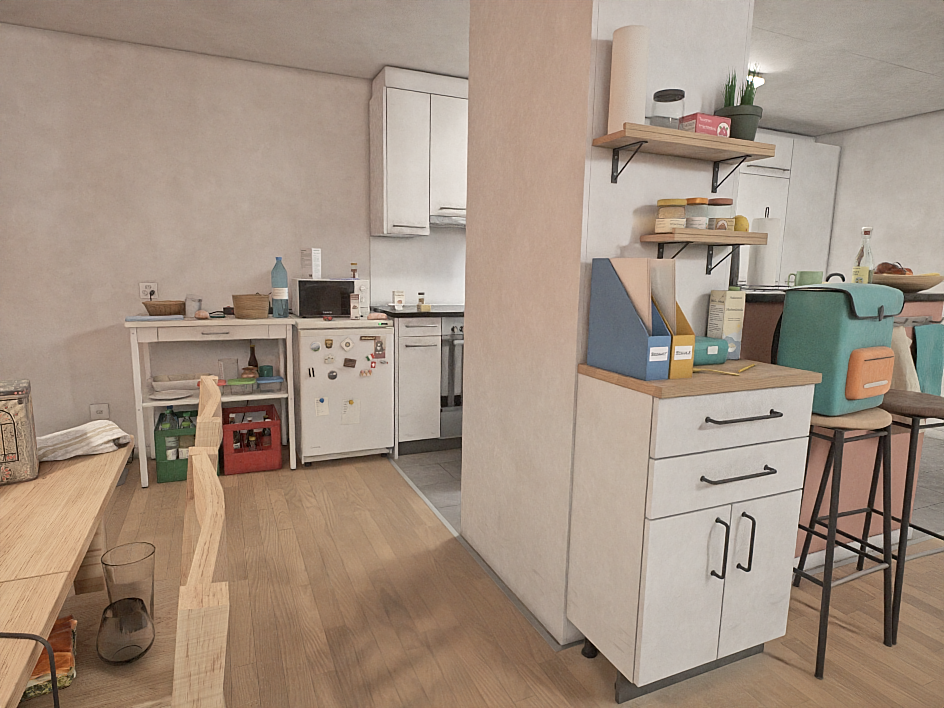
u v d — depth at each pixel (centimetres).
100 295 320.3
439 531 253.0
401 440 345.9
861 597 207.7
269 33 292.0
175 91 320.1
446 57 320.6
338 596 201.9
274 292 312.5
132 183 318.4
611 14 151.2
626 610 149.0
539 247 178.5
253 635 179.8
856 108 403.2
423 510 274.5
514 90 188.4
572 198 160.9
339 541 242.0
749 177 428.9
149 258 327.3
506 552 209.9
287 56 323.9
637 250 166.4
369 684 159.8
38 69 294.2
